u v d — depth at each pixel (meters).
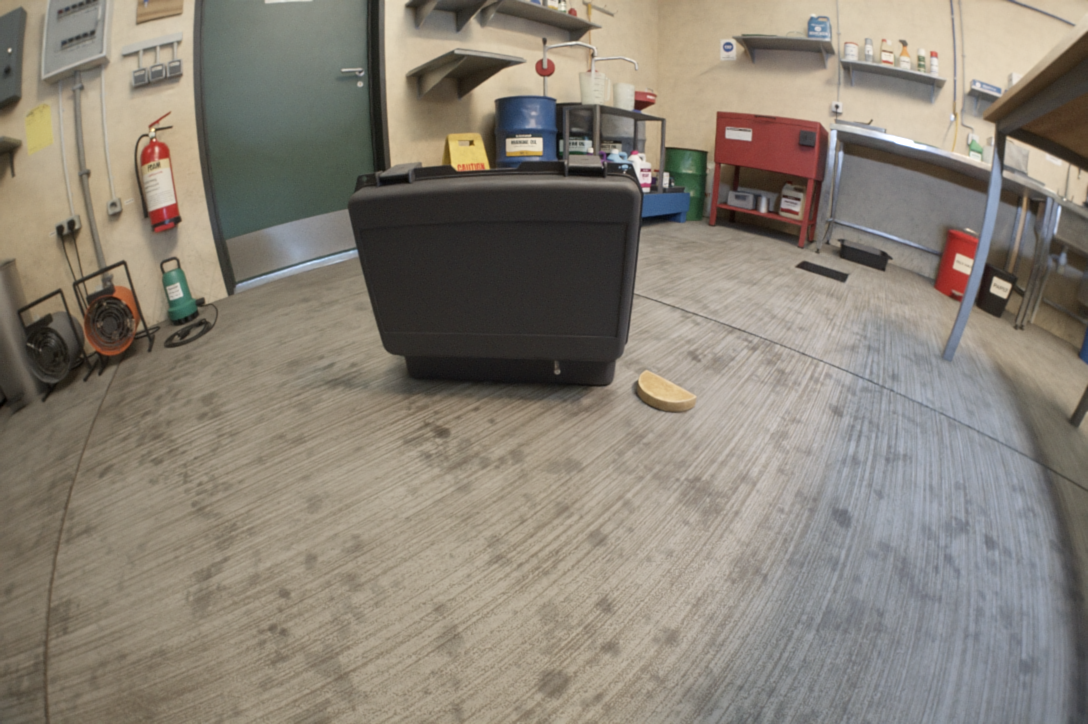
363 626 0.372
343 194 1.888
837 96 2.014
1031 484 0.389
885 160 1.960
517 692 0.316
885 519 0.453
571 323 0.674
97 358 0.981
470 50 1.414
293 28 1.272
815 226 2.482
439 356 0.743
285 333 1.110
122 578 0.321
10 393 0.574
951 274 1.557
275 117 1.448
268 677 0.284
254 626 0.338
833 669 0.279
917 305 1.393
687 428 0.706
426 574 0.449
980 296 1.448
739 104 2.655
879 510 0.472
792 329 1.099
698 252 1.938
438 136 1.994
